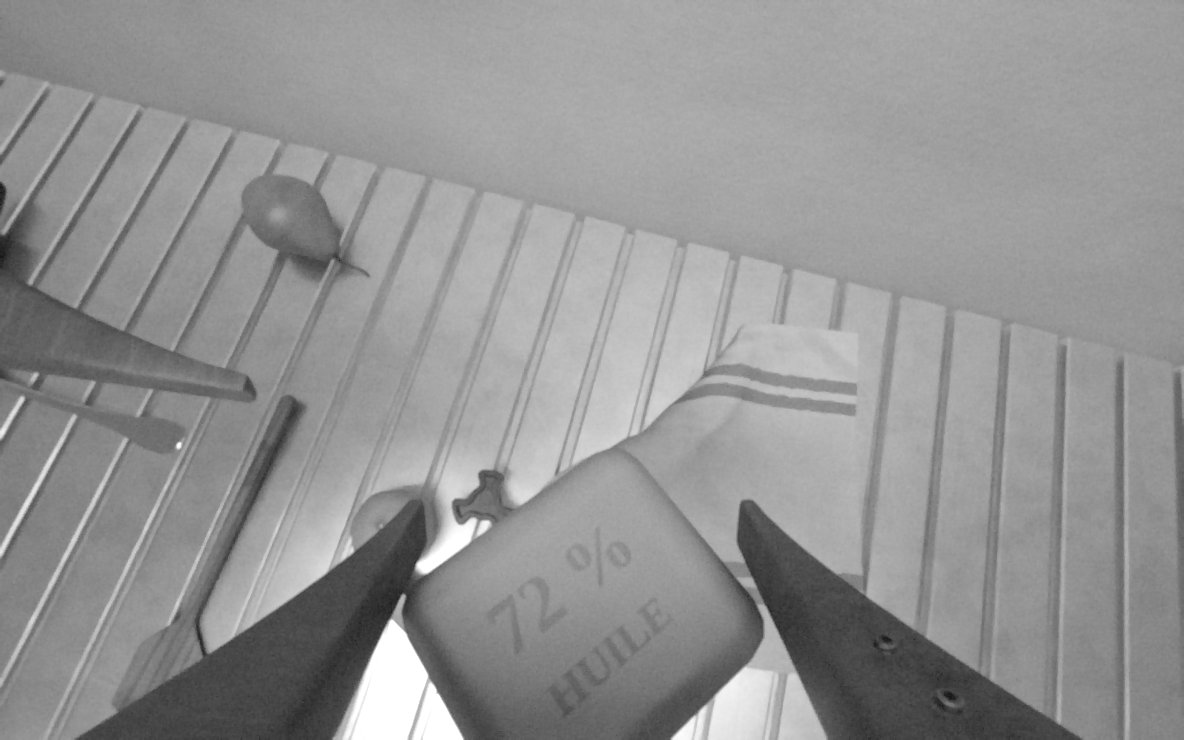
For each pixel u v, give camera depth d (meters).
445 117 0.667
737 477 0.433
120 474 0.432
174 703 0.076
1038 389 0.462
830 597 0.099
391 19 0.546
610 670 0.107
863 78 0.458
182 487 0.429
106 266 0.487
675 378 0.460
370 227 0.494
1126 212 0.507
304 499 0.428
